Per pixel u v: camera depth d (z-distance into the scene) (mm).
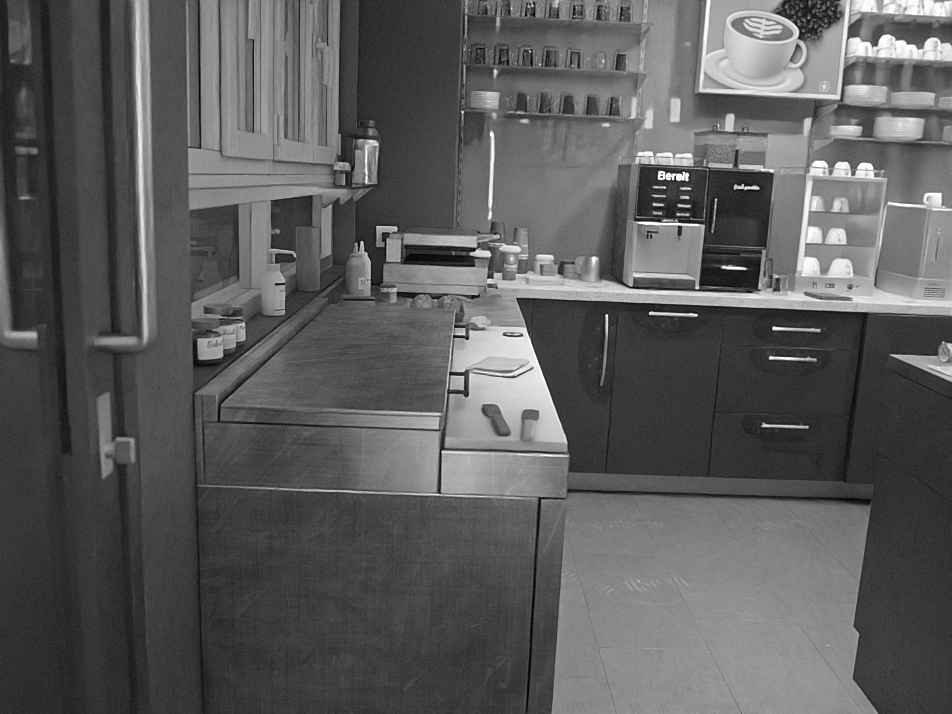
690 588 2978
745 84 4007
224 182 1931
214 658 1592
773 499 3866
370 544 1549
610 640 2618
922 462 2131
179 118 1361
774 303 3644
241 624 1578
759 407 3753
